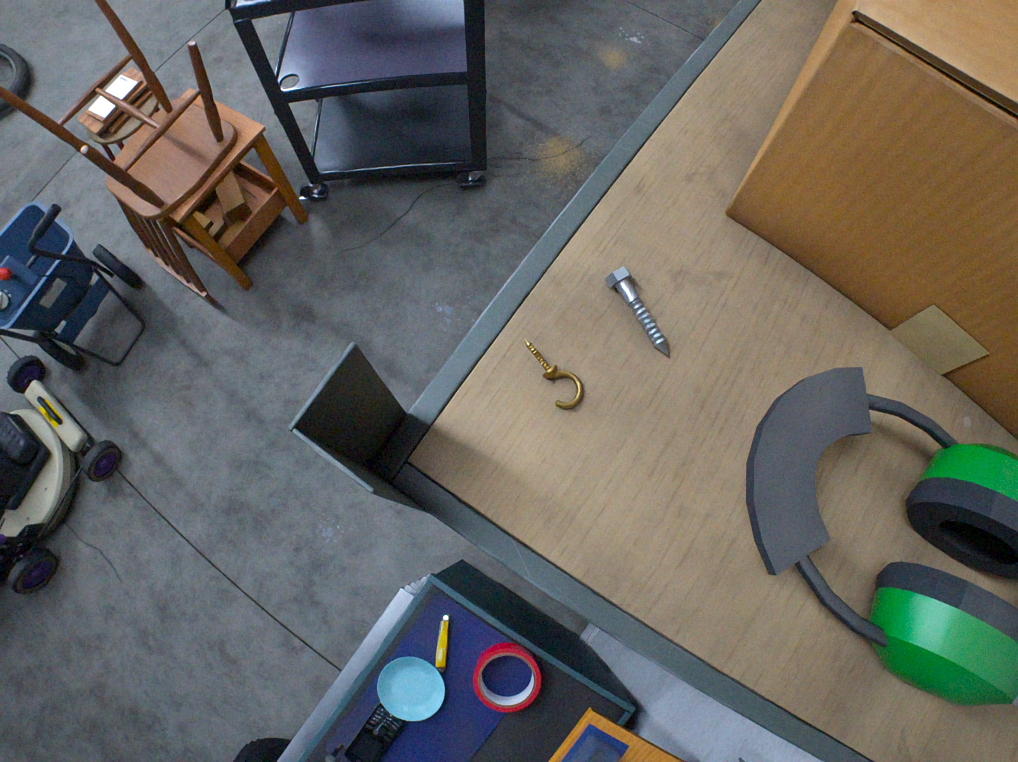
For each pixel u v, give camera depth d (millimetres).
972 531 286
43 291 1581
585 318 314
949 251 234
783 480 245
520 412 302
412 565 1934
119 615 1840
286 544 1933
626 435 301
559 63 2422
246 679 1819
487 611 1033
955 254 233
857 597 284
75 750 1713
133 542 1906
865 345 317
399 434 299
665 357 311
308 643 1861
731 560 288
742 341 314
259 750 1467
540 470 296
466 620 1010
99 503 1931
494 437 299
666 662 277
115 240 2179
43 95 2376
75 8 2519
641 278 321
